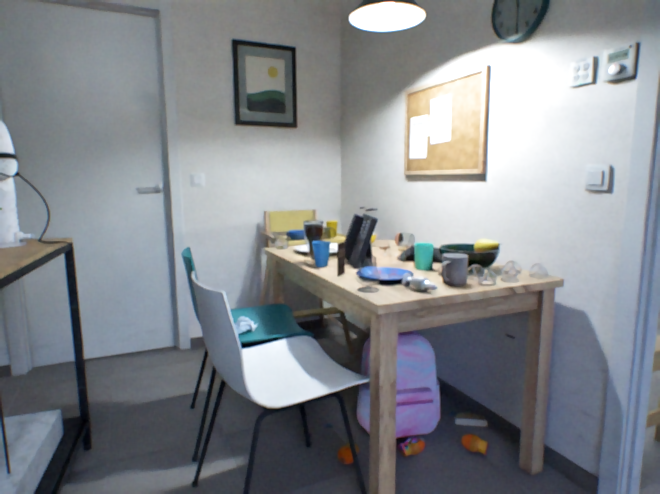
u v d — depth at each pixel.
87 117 2.550
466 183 2.024
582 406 1.565
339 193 3.225
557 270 1.619
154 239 2.792
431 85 2.166
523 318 1.777
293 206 3.090
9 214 1.464
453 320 1.407
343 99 3.089
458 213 2.087
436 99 2.149
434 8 2.143
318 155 3.116
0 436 1.478
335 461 1.734
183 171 2.754
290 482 1.615
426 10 2.199
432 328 2.333
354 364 2.645
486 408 1.993
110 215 2.669
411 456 1.763
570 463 1.614
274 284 2.239
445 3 2.069
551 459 1.689
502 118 1.805
